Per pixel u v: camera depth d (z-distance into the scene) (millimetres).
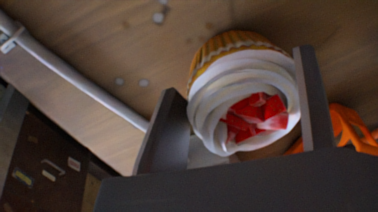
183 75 165
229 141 136
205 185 79
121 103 171
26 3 122
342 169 59
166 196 85
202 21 141
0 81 1094
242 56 119
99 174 1527
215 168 80
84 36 140
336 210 54
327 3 137
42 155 1109
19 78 154
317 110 85
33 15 127
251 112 122
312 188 61
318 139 78
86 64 153
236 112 125
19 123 211
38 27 132
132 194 94
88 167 1367
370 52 163
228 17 140
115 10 132
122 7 131
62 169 1189
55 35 137
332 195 57
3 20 119
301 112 88
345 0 136
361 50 161
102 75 159
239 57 119
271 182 68
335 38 154
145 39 145
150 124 135
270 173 69
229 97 117
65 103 172
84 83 153
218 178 78
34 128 1124
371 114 209
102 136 198
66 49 144
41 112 1280
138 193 92
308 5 137
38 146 1107
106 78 161
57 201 1081
